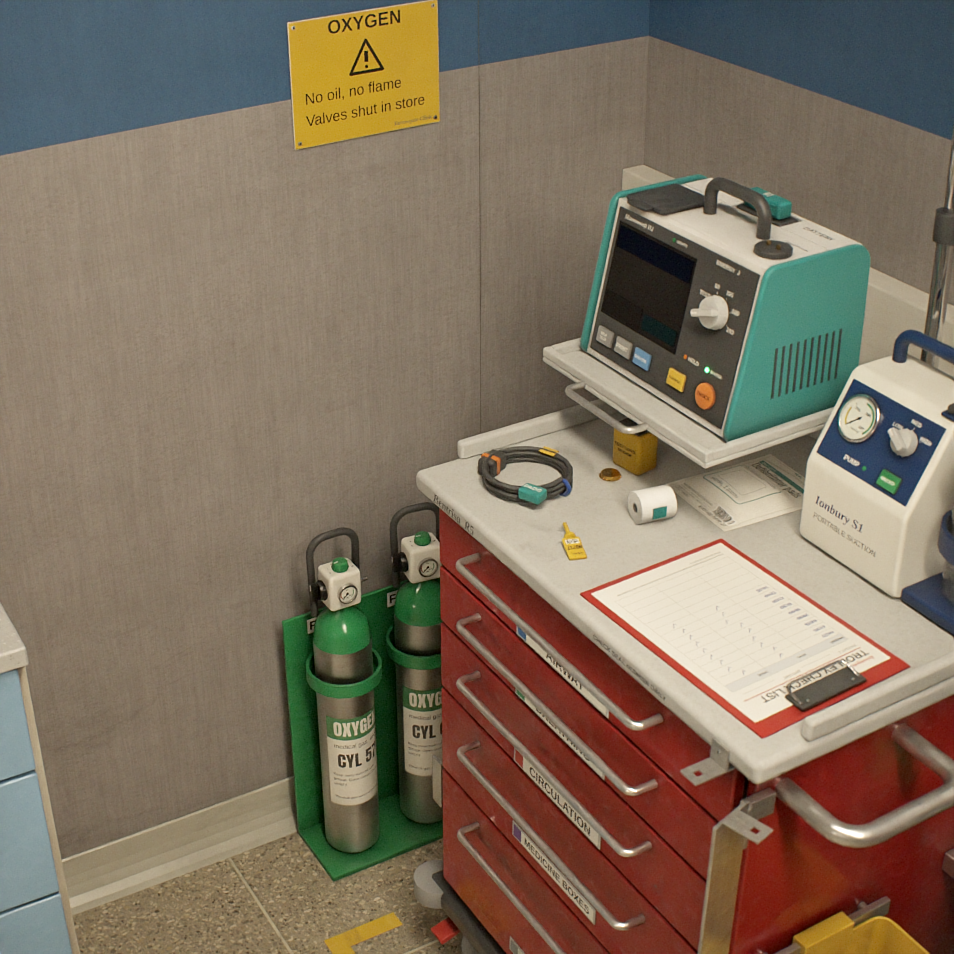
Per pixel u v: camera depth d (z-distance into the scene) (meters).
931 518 1.802
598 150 2.648
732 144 2.475
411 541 2.655
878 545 1.833
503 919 2.324
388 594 2.763
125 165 2.260
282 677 2.807
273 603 2.726
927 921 1.982
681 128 2.584
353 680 2.648
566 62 2.543
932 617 1.790
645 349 2.043
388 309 2.582
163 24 2.197
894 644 1.766
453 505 2.100
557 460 2.150
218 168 2.332
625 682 1.823
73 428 2.400
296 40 2.297
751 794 1.670
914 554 1.815
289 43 2.294
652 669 1.753
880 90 2.148
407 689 2.757
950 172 1.868
